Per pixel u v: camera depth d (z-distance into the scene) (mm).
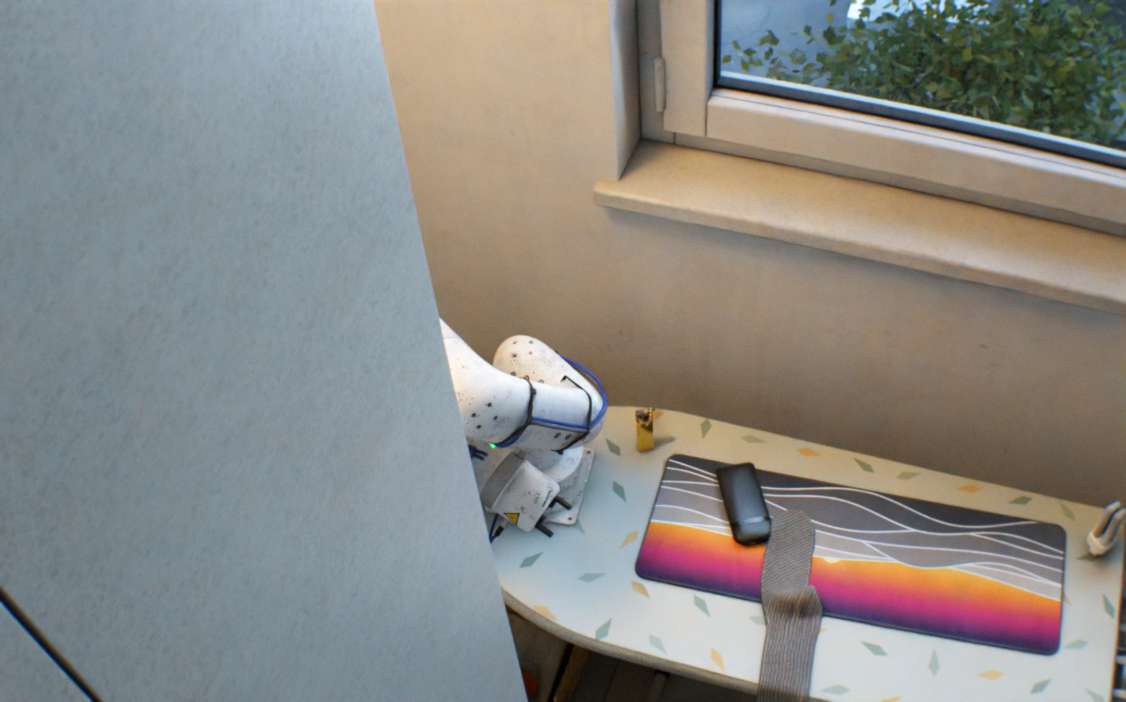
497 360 1400
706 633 1425
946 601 1423
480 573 972
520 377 1237
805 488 1558
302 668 670
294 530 627
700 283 1609
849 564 1473
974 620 1400
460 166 1599
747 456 1604
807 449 1605
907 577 1452
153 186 444
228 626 575
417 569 825
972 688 1340
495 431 1208
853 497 1542
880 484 1556
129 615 485
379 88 611
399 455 750
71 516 433
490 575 1000
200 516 530
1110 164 1339
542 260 1687
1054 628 1380
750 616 1437
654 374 1795
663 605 1457
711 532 1522
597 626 1442
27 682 419
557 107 1458
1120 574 1424
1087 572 1432
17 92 356
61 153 386
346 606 716
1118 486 1608
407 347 725
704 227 1527
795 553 1485
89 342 425
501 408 1192
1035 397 1537
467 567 934
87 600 453
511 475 1406
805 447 1608
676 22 1385
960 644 1383
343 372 646
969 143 1383
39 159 375
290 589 636
